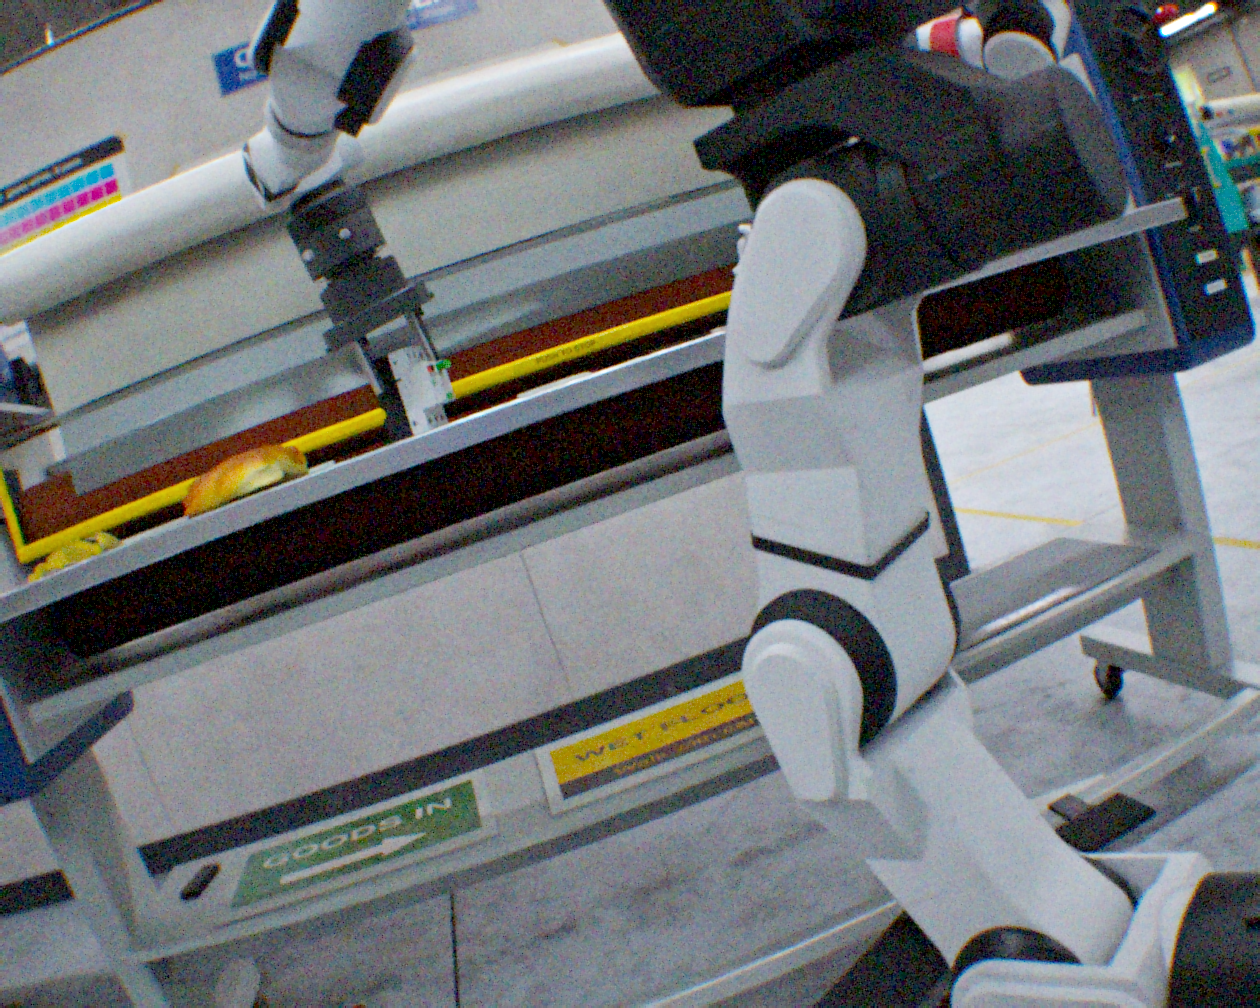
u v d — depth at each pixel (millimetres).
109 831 1330
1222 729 1376
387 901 1365
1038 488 3997
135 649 1361
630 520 2959
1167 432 1486
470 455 1335
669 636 2993
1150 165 1272
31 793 1065
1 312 1118
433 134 1204
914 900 857
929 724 872
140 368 1258
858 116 663
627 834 2151
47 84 2580
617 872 1978
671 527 2980
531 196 1332
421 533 1360
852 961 1396
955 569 3138
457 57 2809
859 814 831
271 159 927
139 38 2628
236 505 996
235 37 2686
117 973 1238
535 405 1045
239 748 2788
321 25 692
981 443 5571
